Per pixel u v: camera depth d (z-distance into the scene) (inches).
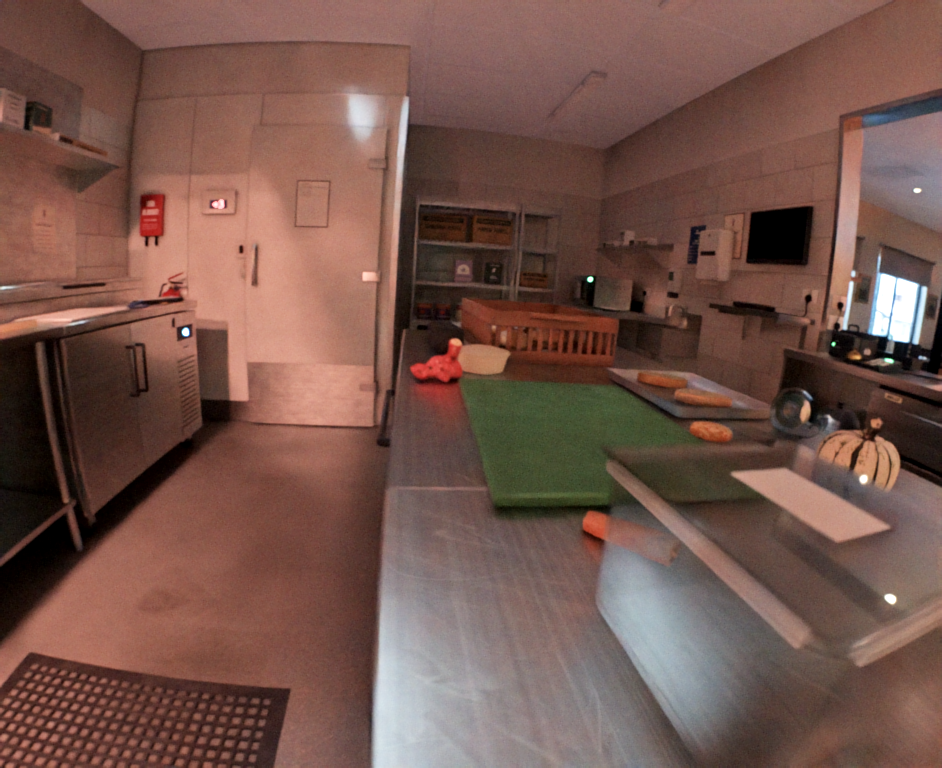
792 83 82.66
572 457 19.27
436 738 6.95
